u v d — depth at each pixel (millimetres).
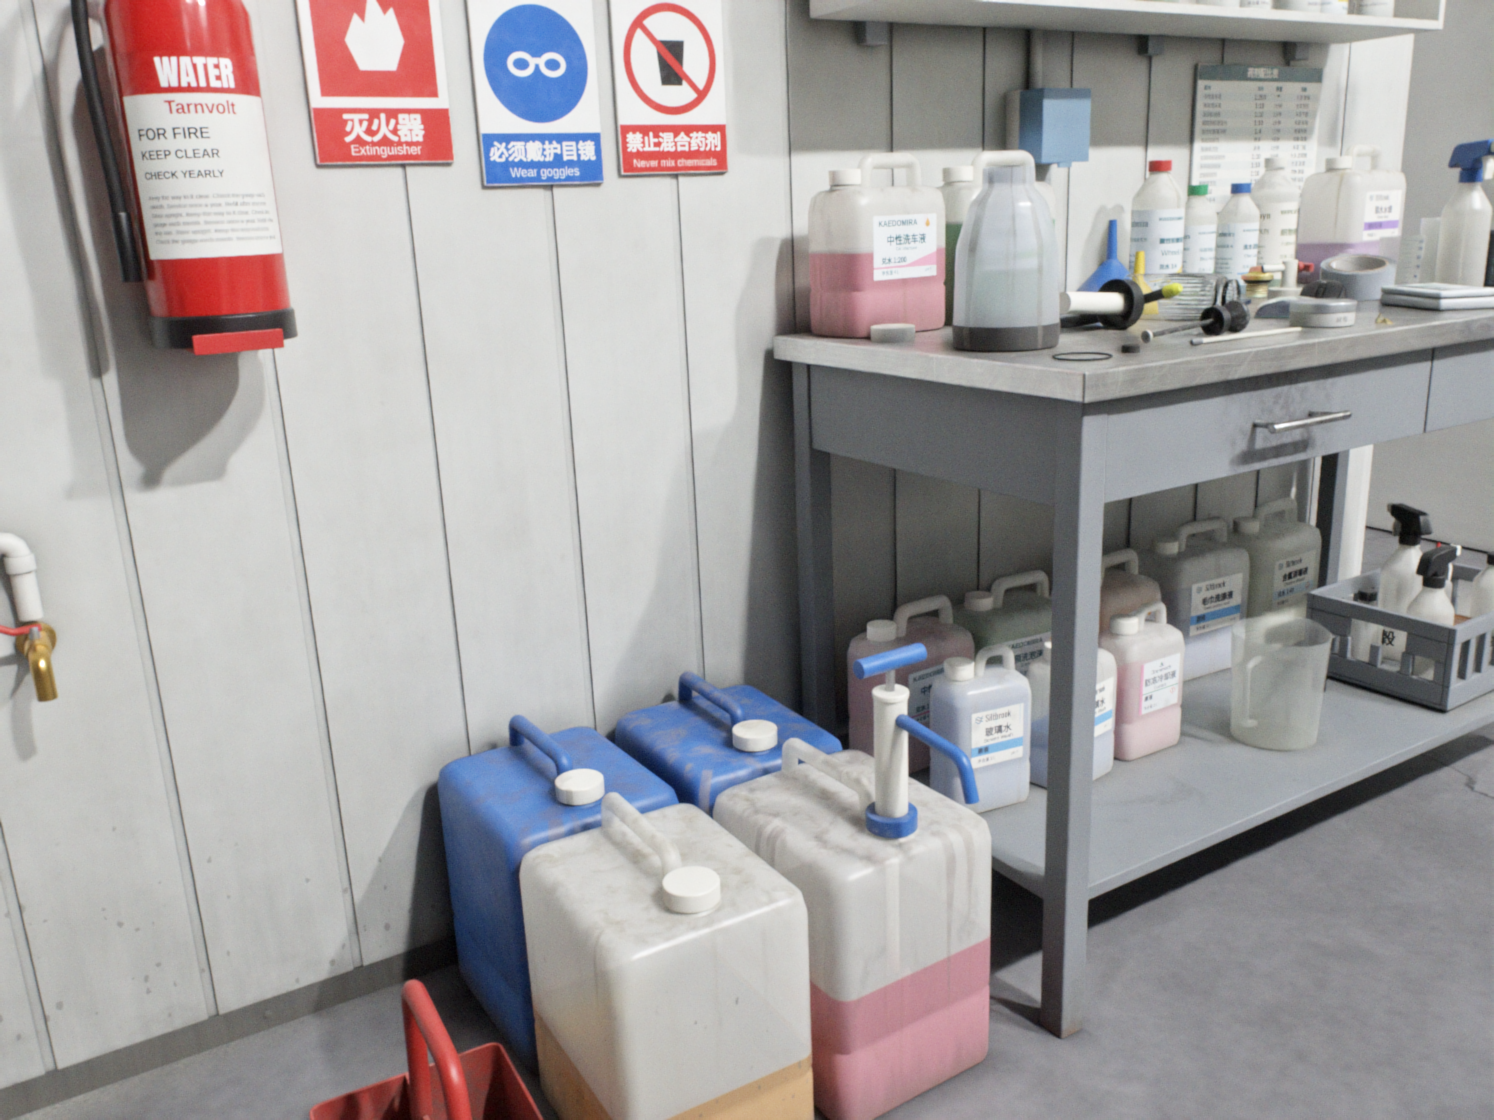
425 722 1689
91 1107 1528
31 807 1451
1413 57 3471
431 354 1585
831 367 1753
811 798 1523
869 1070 1423
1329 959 1713
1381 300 1890
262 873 1614
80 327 1376
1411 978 1665
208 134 1247
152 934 1556
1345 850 1991
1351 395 1611
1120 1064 1525
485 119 1550
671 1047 1265
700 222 1746
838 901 1350
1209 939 1771
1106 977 1695
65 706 1447
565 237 1646
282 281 1344
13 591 1378
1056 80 2032
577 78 1601
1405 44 2520
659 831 1364
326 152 1461
